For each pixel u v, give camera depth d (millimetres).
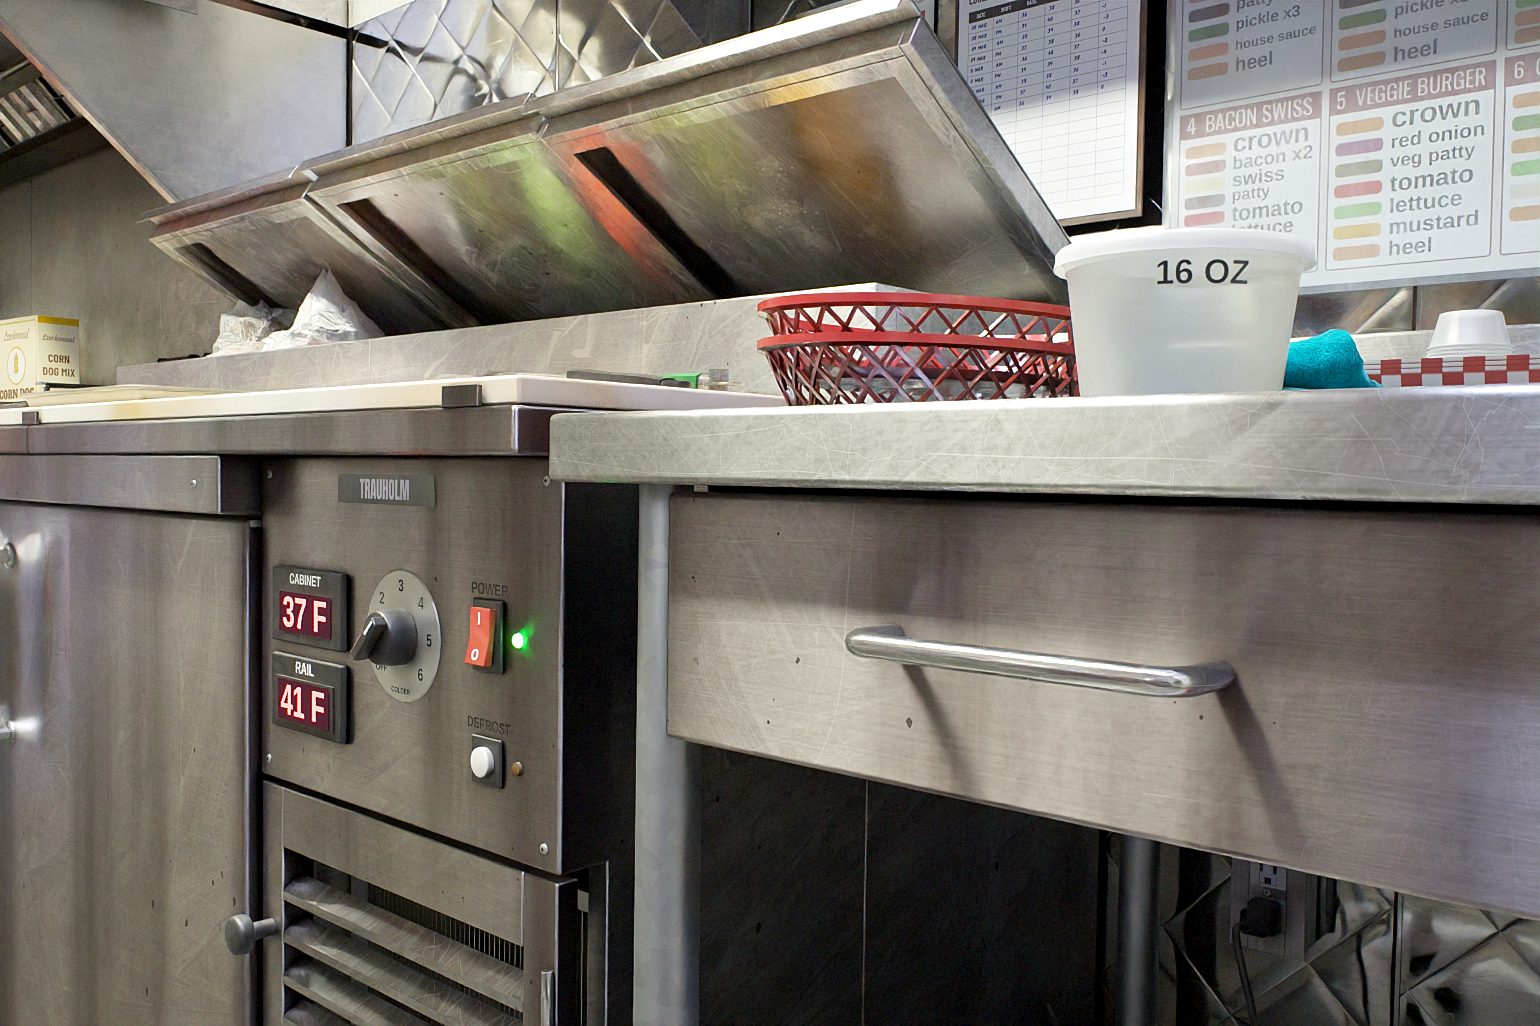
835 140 1248
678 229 1497
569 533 812
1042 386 779
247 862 1077
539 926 829
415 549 918
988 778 583
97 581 1276
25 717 1418
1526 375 786
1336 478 459
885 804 1069
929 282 1407
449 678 892
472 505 871
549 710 819
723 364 1151
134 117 2068
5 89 2678
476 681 871
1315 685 486
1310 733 487
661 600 756
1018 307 730
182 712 1150
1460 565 452
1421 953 1151
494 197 1606
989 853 1191
